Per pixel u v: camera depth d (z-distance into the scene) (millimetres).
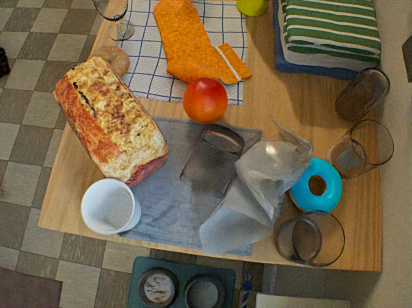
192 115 458
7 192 1359
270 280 1121
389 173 459
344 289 549
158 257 1285
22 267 1246
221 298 1179
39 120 1491
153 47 556
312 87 536
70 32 1689
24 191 1363
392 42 482
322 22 460
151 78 532
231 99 521
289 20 462
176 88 526
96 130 361
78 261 1267
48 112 1507
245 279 1242
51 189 462
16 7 1765
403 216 405
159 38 564
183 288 1241
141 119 381
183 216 453
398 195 426
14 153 1427
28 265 1250
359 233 450
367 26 464
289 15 465
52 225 443
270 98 526
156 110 512
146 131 381
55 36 1679
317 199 432
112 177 385
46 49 1646
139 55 549
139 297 1216
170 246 439
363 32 459
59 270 1250
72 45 1656
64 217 448
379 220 457
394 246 414
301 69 533
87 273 1251
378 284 437
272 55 558
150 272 1204
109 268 1262
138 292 1177
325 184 453
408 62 370
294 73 545
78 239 1299
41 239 1292
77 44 1658
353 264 434
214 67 523
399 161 435
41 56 1628
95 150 368
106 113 361
